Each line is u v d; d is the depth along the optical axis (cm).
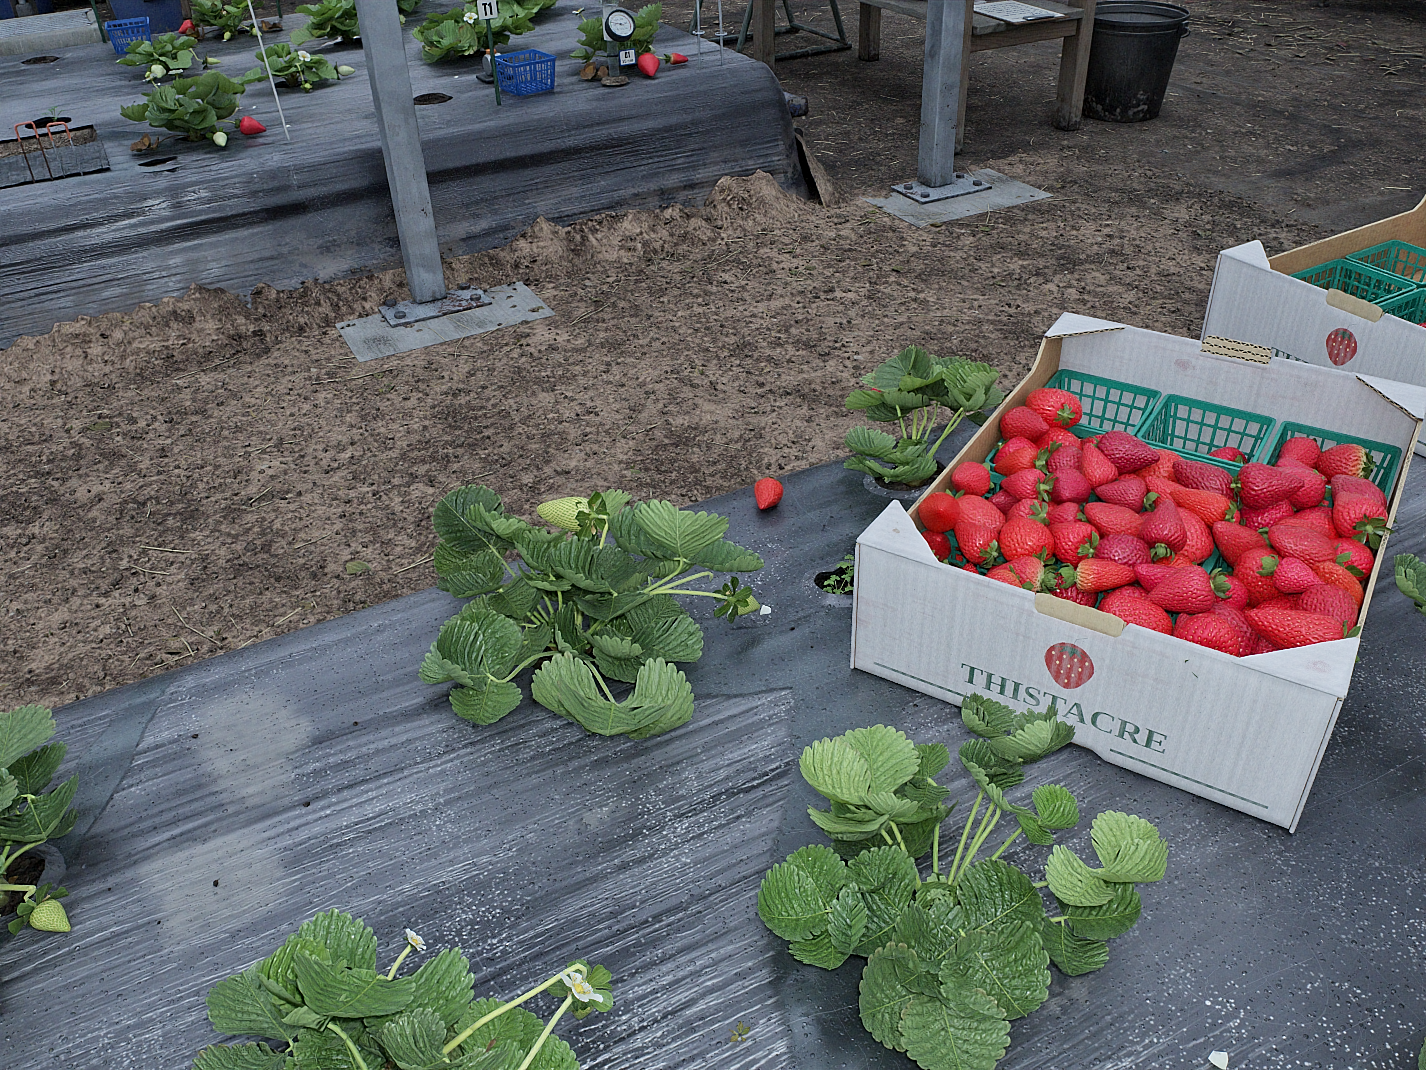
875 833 75.0
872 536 86.6
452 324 220.9
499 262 237.7
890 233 251.4
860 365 201.4
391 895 76.9
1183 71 356.9
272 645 99.1
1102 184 272.2
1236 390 111.2
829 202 266.9
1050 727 70.8
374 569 157.6
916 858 78.6
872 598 88.4
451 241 235.0
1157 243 242.1
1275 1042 66.2
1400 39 384.2
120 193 208.3
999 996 66.7
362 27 200.3
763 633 98.1
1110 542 87.8
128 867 79.8
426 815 82.6
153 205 211.0
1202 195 264.5
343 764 87.0
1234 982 69.5
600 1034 68.6
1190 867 76.6
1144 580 85.1
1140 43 300.1
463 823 81.8
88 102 253.1
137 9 430.1
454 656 84.2
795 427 183.7
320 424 191.3
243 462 182.2
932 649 87.7
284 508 169.6
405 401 196.6
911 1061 66.5
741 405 190.3
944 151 268.0
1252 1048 66.0
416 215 218.1
